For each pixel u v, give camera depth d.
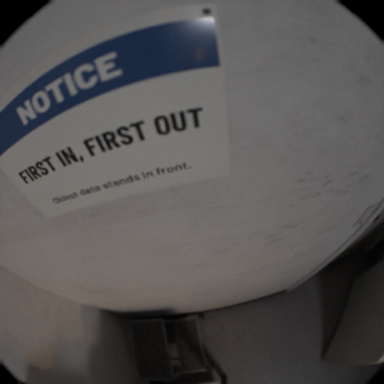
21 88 0.084
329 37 0.085
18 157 0.135
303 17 0.075
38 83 0.090
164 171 0.197
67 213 0.227
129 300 0.703
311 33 0.088
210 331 1.327
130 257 0.359
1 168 0.135
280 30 0.092
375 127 0.174
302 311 1.277
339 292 1.274
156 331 0.971
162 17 0.080
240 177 0.228
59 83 0.099
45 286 0.507
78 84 0.107
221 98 0.142
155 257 0.374
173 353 1.242
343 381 0.644
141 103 0.135
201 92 0.135
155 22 0.083
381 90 0.119
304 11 0.068
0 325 0.222
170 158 0.185
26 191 0.173
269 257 0.505
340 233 0.508
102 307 0.838
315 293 1.337
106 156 0.168
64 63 0.087
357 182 0.284
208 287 0.662
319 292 1.332
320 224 0.398
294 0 0.059
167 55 0.106
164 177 0.203
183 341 1.102
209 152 0.186
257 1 0.070
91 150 0.158
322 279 1.391
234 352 1.191
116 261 0.368
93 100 0.122
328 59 0.108
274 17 0.082
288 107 0.157
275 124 0.172
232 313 1.390
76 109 0.123
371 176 0.276
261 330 1.263
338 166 0.237
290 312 1.299
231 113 0.159
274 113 0.162
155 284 0.534
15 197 0.180
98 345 0.720
